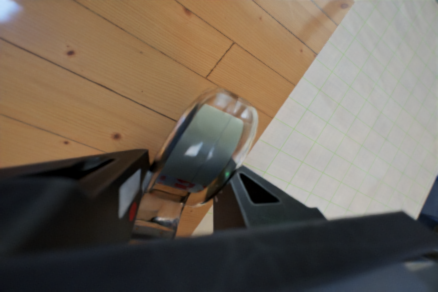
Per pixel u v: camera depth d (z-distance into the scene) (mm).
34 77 83
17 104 81
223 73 114
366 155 169
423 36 191
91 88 91
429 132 204
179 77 105
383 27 168
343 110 156
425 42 193
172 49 103
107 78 93
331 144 153
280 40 127
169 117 104
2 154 80
